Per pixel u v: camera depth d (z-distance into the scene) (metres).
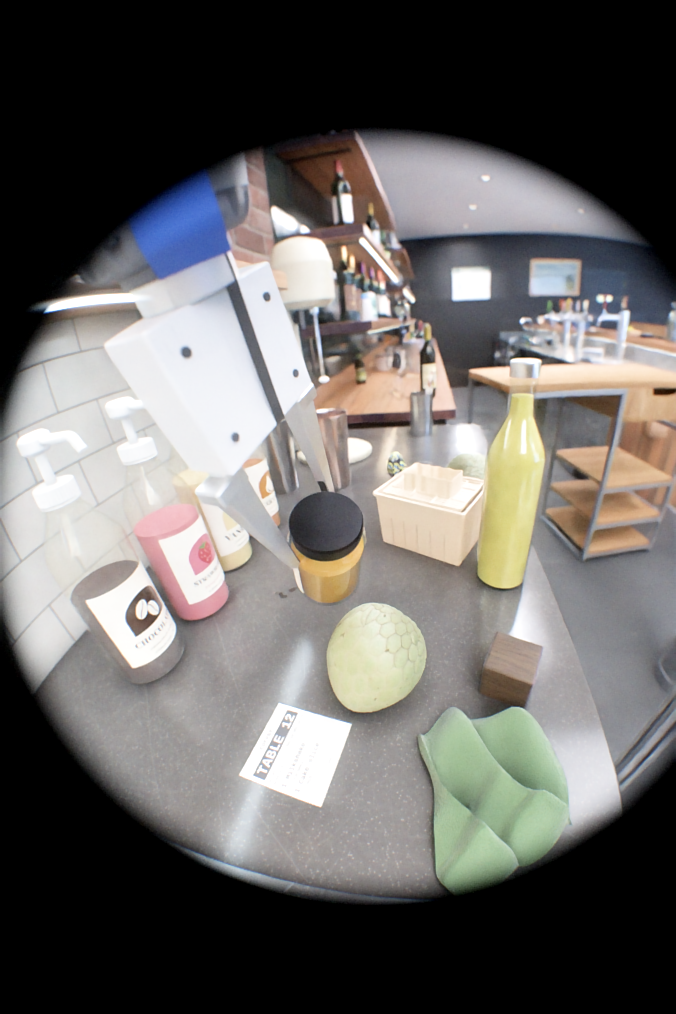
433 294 5.675
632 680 1.191
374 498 0.750
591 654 1.323
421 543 0.549
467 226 4.602
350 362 2.209
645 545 1.821
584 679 0.342
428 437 1.089
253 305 0.187
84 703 0.351
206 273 0.146
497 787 0.243
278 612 0.473
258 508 0.237
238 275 0.166
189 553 0.422
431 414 1.085
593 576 1.718
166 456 0.640
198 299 0.150
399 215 3.962
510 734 0.282
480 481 0.557
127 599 0.332
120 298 0.322
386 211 1.888
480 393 5.802
